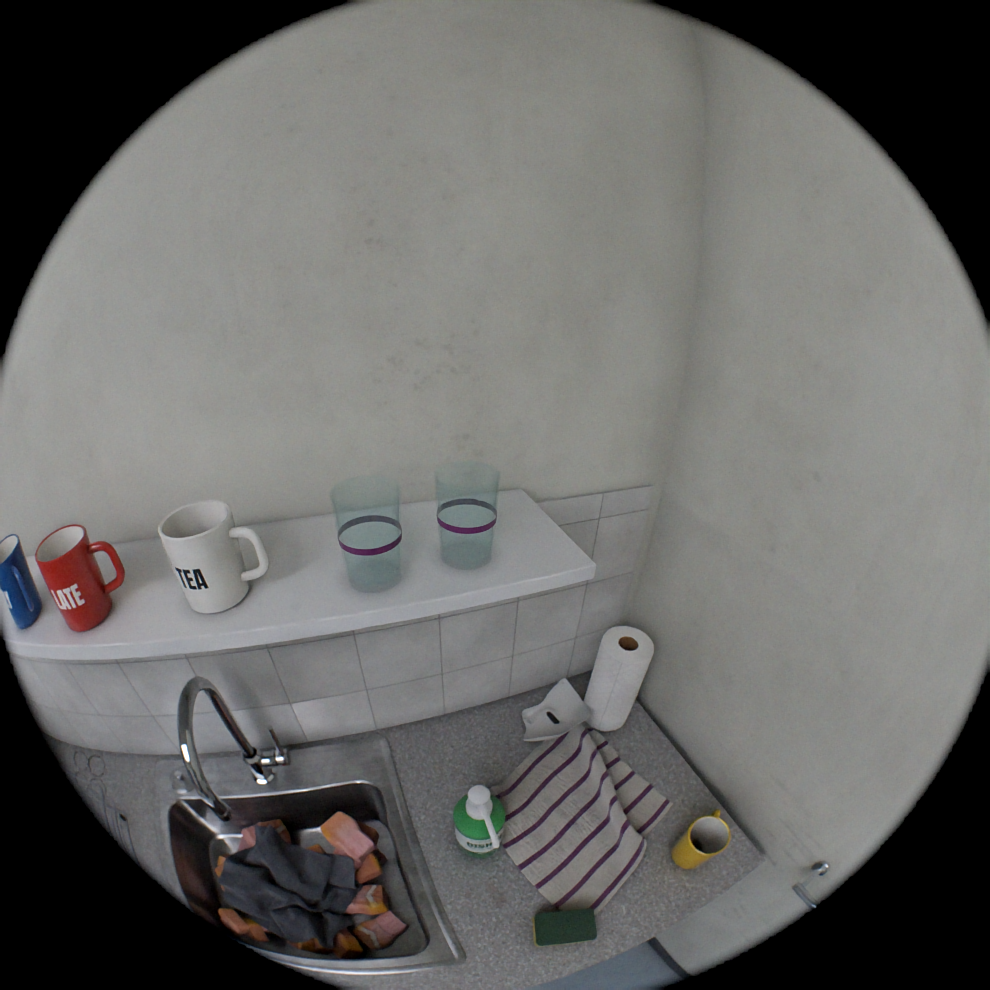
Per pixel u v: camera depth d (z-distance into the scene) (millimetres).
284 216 396
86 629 308
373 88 352
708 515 708
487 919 470
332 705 733
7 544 270
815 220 404
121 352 377
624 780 721
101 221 281
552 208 507
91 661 493
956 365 272
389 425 563
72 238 260
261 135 333
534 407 634
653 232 573
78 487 408
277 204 386
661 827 621
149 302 370
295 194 388
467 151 434
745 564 639
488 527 467
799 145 367
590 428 689
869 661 422
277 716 696
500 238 504
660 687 870
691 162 535
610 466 740
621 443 727
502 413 619
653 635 884
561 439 677
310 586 436
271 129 334
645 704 925
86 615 306
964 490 288
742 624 650
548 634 865
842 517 467
